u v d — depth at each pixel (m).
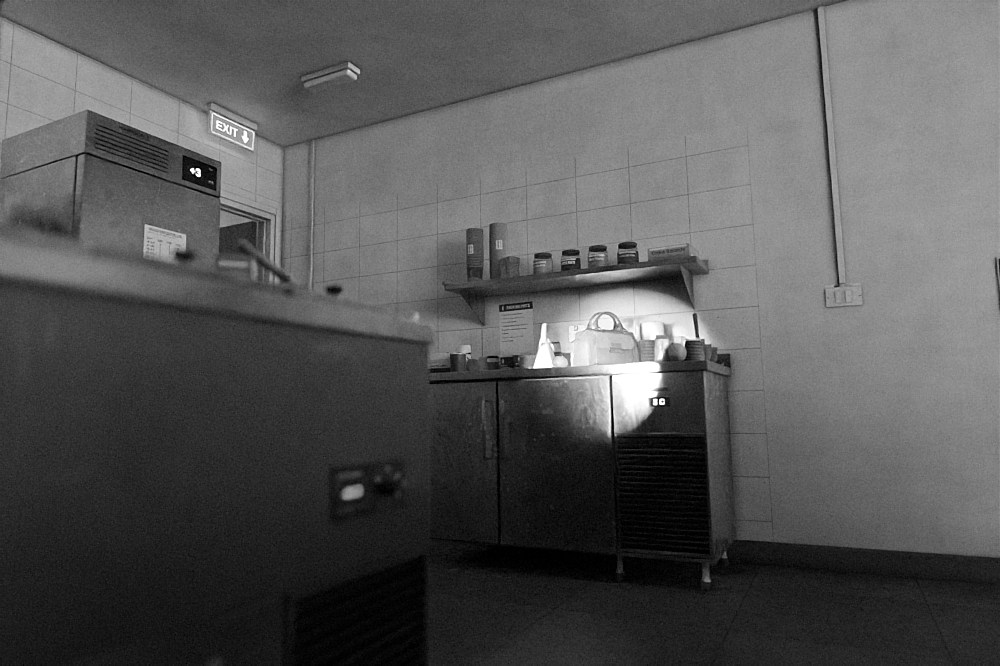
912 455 2.801
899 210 2.915
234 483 0.894
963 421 2.732
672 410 2.649
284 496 0.972
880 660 1.855
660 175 3.427
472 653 1.958
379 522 1.164
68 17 3.134
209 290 0.870
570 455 2.824
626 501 2.707
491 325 3.792
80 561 0.708
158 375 0.805
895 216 2.920
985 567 2.641
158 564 0.787
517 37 3.361
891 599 2.436
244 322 0.928
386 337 1.214
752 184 3.212
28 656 0.657
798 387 3.028
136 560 0.764
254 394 0.935
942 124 2.874
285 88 3.849
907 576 2.756
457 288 3.553
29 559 0.664
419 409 1.300
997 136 2.778
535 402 2.923
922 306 2.839
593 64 3.635
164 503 0.800
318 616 1.019
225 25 3.218
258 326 0.950
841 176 3.036
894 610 2.305
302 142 4.617
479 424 3.040
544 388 2.910
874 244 2.946
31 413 0.675
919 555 2.745
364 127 4.381
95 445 0.731
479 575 2.889
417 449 1.284
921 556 2.741
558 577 2.833
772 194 3.165
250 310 0.929
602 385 2.791
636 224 3.459
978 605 2.347
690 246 3.068
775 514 3.018
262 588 0.924
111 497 0.743
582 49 3.482
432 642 2.057
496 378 3.004
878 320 2.909
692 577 2.798
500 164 3.874
